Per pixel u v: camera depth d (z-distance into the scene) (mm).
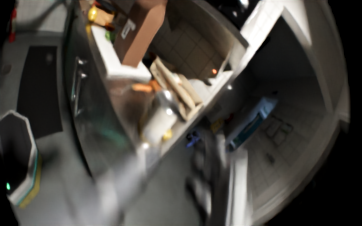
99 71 297
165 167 1451
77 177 605
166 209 1037
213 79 700
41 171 339
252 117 2386
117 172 54
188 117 505
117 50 398
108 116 325
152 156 84
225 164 51
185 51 797
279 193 491
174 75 660
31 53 480
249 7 254
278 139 918
